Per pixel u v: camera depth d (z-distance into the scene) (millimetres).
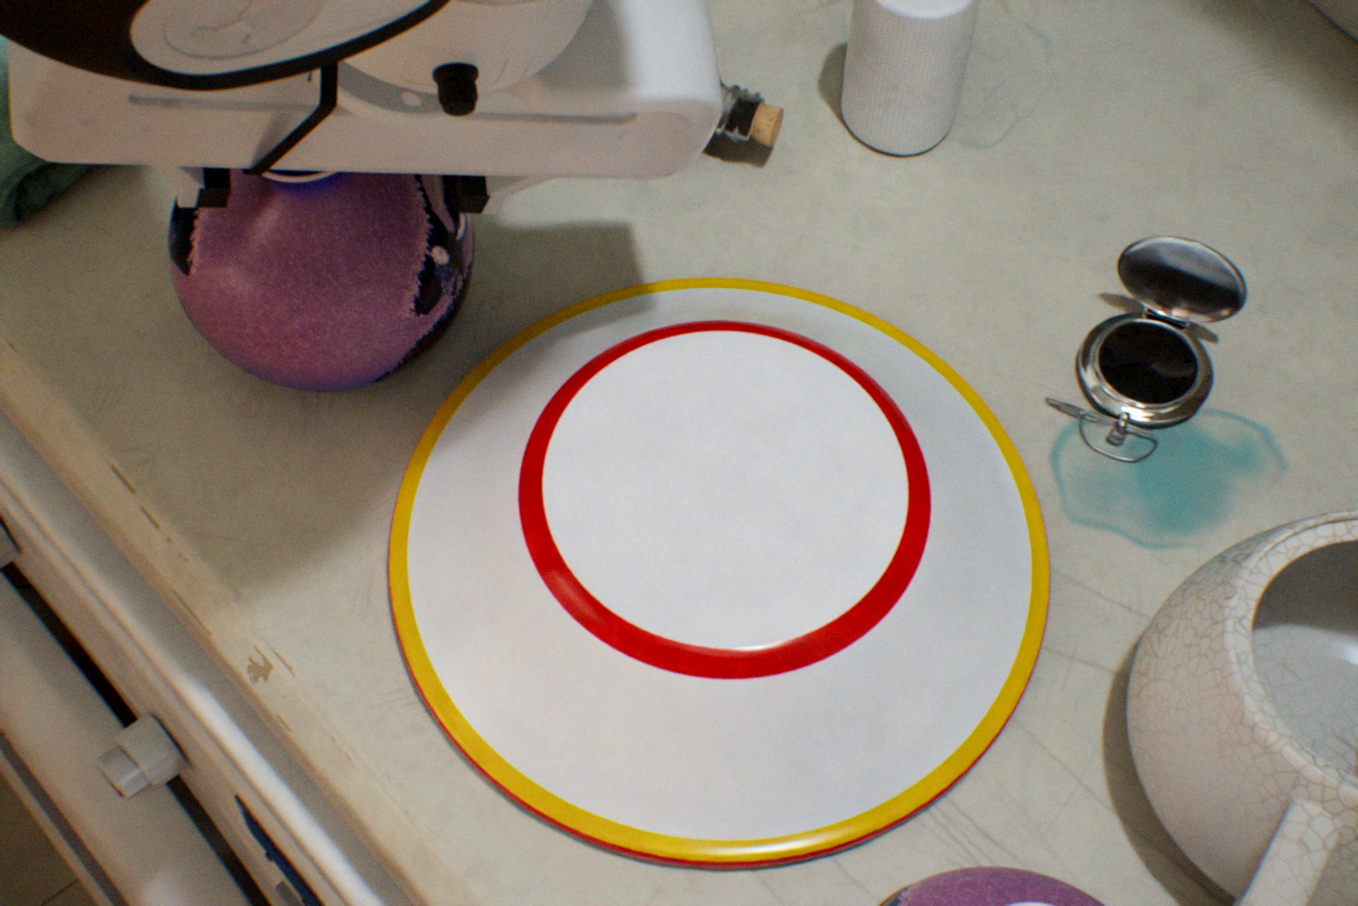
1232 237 772
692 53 595
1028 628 676
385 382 729
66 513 761
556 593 638
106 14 395
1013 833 650
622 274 756
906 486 656
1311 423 731
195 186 641
